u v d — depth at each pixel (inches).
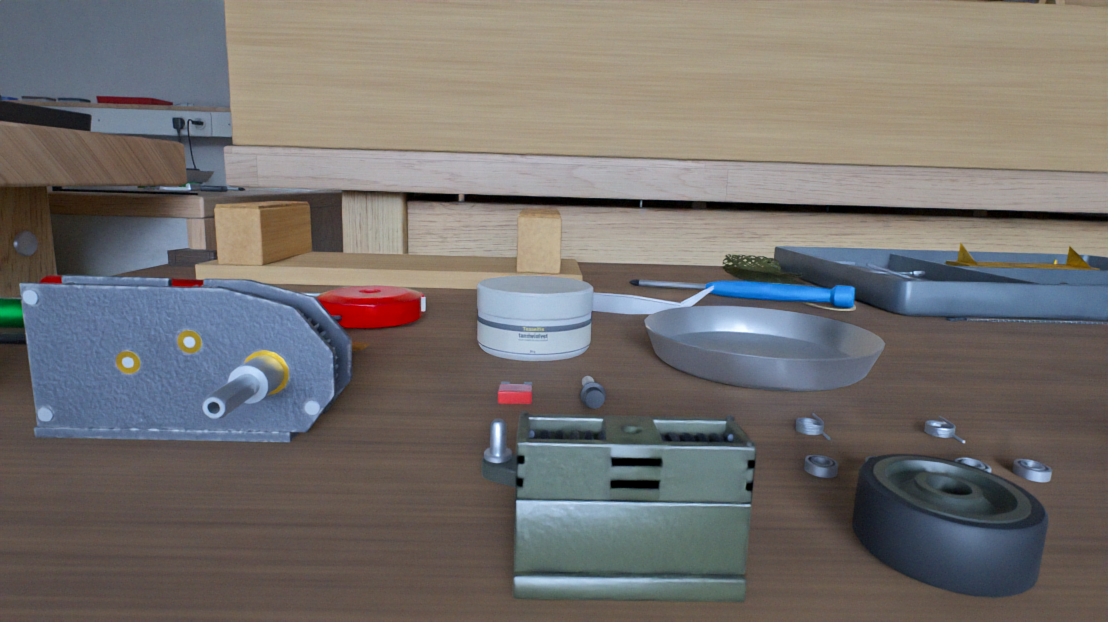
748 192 23.98
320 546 4.76
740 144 23.65
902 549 4.51
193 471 5.89
